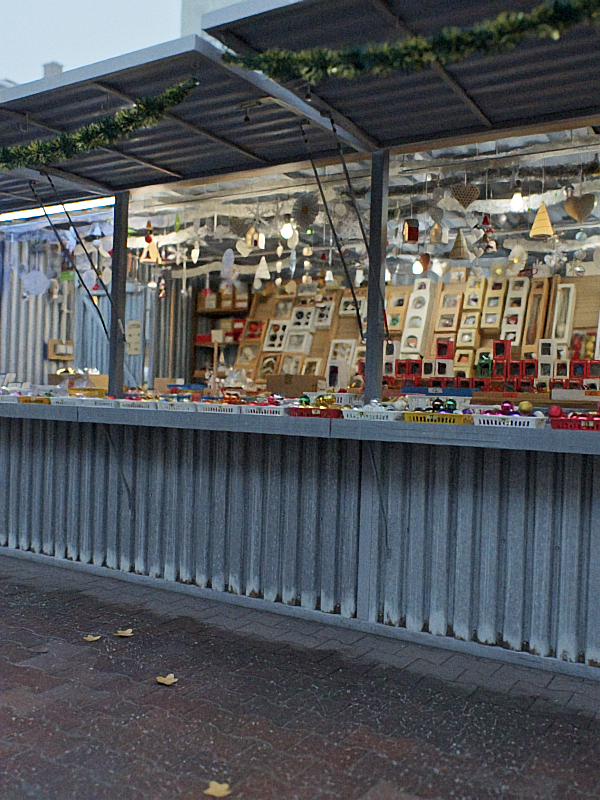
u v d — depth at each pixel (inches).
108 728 91.24
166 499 157.79
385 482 131.49
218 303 275.17
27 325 220.75
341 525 135.93
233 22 88.38
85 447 169.55
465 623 122.94
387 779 81.12
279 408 130.71
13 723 91.64
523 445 107.58
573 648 113.96
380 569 131.72
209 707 98.46
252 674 110.75
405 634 128.29
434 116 117.47
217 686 105.64
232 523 147.99
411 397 131.91
